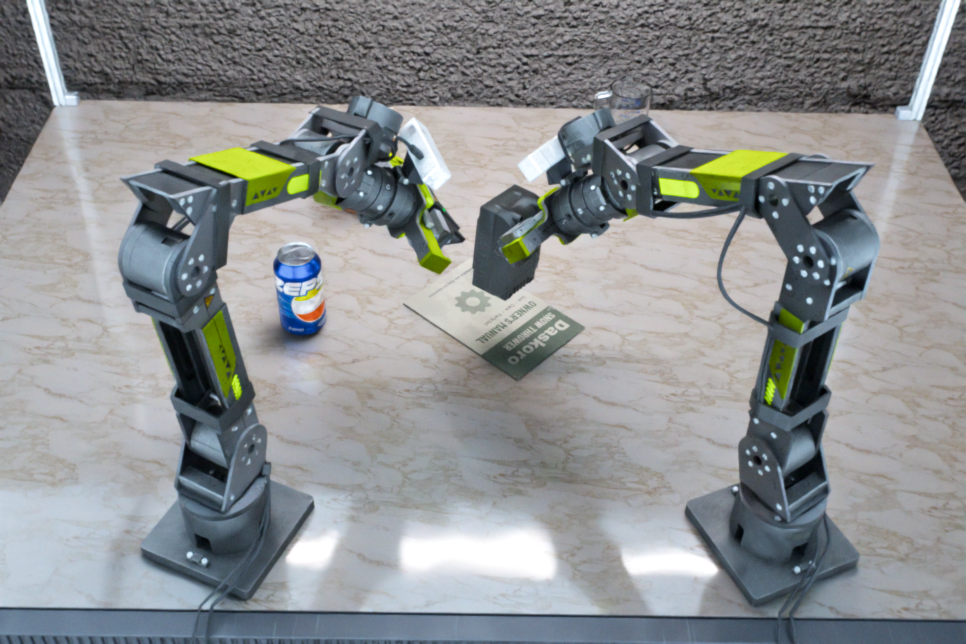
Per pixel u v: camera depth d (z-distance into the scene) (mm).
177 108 1912
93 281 1572
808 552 1231
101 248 1627
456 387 1431
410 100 2291
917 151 1853
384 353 1475
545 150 1264
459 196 1737
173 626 1169
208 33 2218
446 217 1346
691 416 1400
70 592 1194
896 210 1730
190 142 1836
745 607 1195
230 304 1541
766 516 1181
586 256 1633
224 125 1875
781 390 1095
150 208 983
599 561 1236
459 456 1345
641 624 1181
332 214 1697
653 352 1485
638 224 1692
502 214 1344
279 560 1229
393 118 1218
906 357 1486
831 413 1408
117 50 2253
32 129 2388
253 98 2314
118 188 1737
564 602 1196
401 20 2178
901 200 1750
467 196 1738
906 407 1418
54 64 1858
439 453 1348
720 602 1199
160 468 1323
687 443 1367
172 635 1161
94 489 1298
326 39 2214
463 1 2147
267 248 1634
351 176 1165
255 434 1167
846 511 1293
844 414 1407
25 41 2247
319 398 1412
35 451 1339
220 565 1205
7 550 1233
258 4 2171
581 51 2208
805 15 2132
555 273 1603
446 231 1282
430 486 1310
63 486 1300
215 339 1038
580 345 1492
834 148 1856
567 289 1577
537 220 1298
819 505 1193
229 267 1600
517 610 1187
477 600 1196
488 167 1797
